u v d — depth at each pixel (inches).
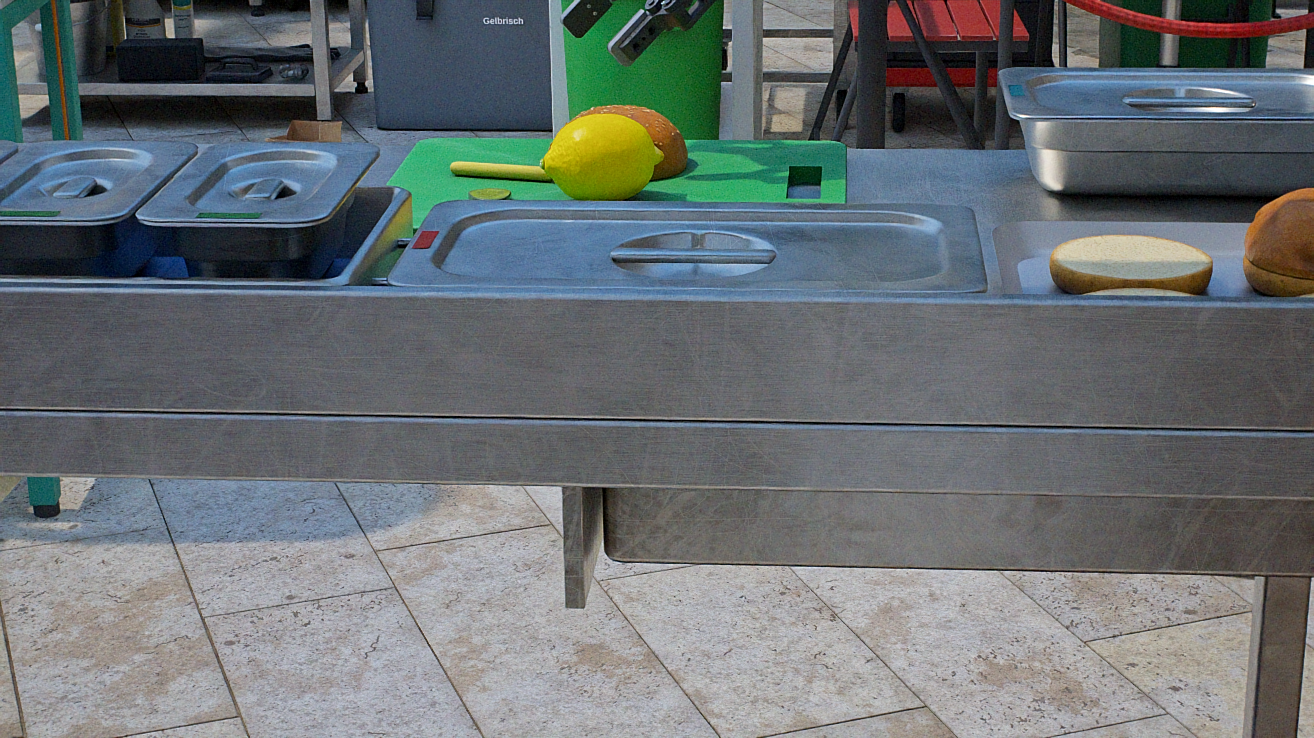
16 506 135.17
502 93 220.62
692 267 52.58
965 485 47.74
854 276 49.39
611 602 121.70
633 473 48.25
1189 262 55.24
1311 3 191.42
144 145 55.00
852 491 48.03
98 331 48.14
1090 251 56.28
